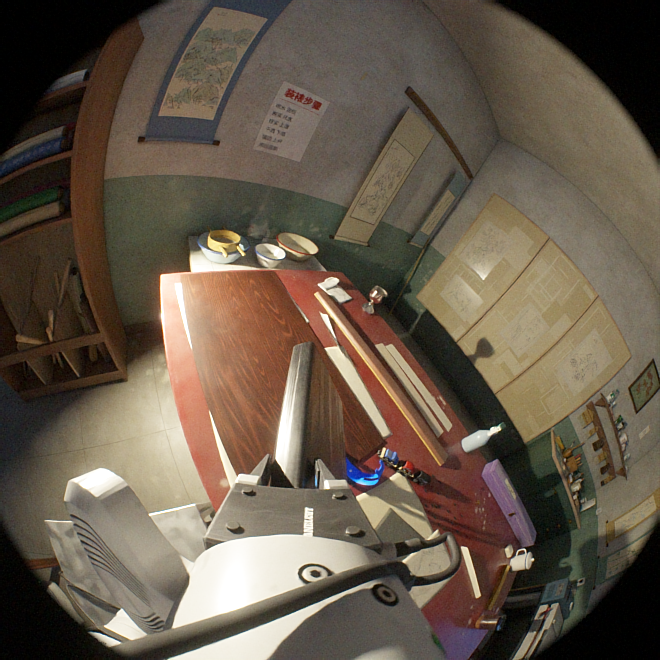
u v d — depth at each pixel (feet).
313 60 1.445
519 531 1.568
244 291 2.626
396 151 3.603
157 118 1.235
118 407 2.786
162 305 1.918
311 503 0.301
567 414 4.192
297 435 0.640
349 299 3.614
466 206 6.277
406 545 0.222
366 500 1.565
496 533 1.598
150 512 2.006
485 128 3.590
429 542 0.224
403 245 7.212
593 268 3.052
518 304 5.556
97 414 2.413
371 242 6.241
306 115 2.414
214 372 1.767
